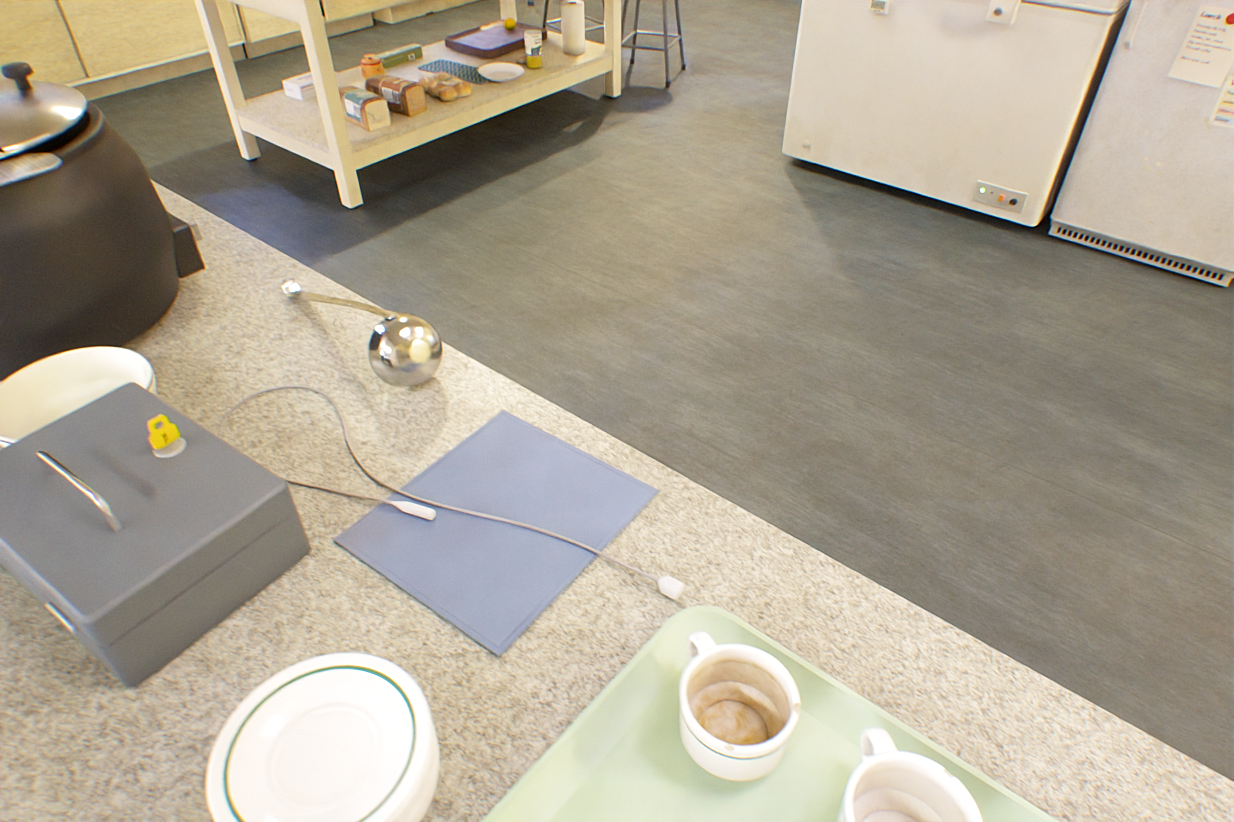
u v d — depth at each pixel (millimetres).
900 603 713
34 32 3901
